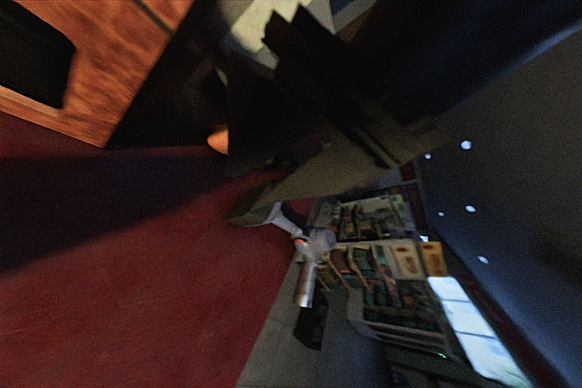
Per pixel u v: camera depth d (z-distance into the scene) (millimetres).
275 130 88
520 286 2908
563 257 1889
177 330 147
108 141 135
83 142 136
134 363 120
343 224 2529
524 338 3396
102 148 145
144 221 152
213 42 157
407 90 51
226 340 178
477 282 4690
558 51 1318
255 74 56
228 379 168
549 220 1928
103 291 119
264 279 255
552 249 1989
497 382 2900
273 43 54
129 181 153
